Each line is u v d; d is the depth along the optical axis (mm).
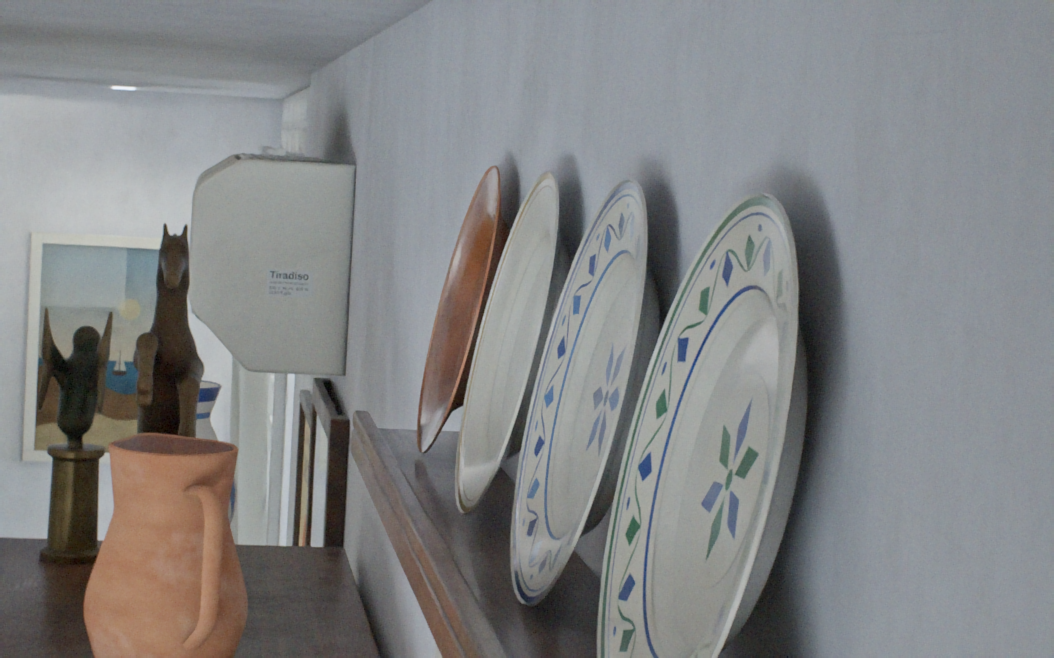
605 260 945
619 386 895
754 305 709
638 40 967
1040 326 489
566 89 1157
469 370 1285
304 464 3592
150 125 6816
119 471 1701
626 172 980
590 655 837
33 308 6784
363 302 2539
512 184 1345
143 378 1847
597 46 1070
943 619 542
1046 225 488
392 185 2217
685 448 756
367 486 1316
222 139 6854
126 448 1753
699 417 752
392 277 2166
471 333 1254
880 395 601
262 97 6778
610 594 764
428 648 1688
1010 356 506
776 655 694
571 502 933
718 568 685
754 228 698
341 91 3166
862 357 619
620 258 927
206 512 1645
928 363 562
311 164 2755
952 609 536
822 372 658
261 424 5892
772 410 671
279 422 4205
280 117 6876
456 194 1645
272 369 2770
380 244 2333
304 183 2755
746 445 688
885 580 589
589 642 859
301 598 2157
